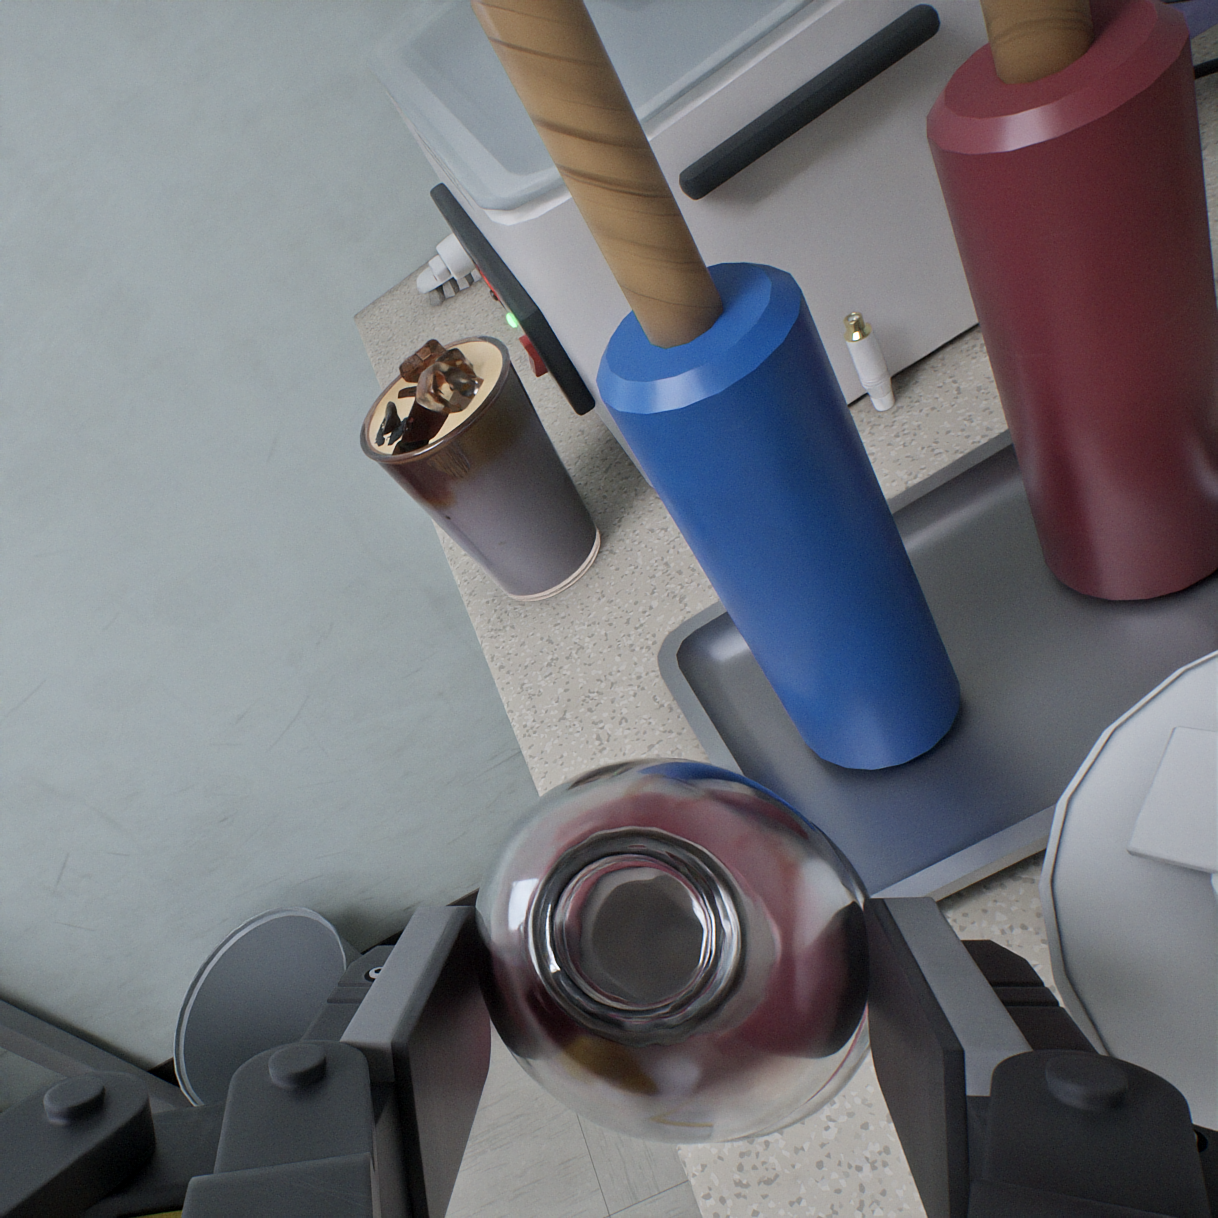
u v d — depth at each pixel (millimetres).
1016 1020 97
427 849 1456
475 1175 1377
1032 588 413
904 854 379
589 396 576
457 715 1303
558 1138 1344
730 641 477
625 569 555
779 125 424
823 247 475
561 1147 1335
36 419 969
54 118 819
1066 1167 69
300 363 980
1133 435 328
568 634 550
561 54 238
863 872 383
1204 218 292
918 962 102
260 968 1454
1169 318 300
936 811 382
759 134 425
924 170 460
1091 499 352
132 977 1522
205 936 1492
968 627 419
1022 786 370
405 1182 99
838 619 339
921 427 500
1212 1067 158
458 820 1429
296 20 806
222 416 999
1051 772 367
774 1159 347
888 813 391
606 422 607
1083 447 337
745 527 313
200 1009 1401
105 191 858
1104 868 184
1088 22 266
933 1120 92
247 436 1017
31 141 826
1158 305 297
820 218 466
